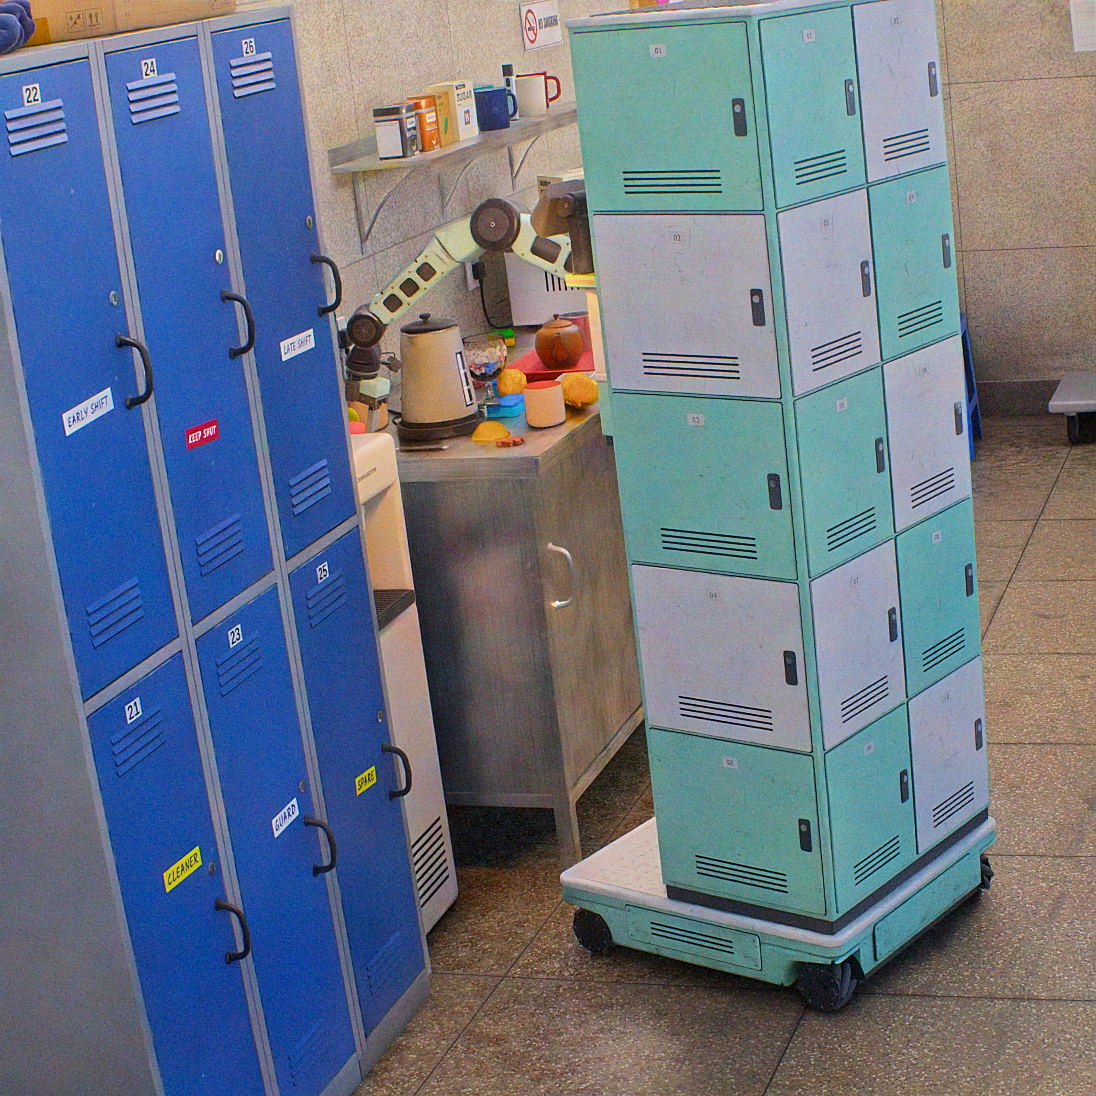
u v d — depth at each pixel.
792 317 3.493
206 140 3.284
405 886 3.976
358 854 3.791
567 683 4.459
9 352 2.801
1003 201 7.771
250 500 3.429
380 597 4.210
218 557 3.331
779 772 3.757
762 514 3.612
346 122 4.801
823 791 3.720
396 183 5.056
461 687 4.440
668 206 3.537
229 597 3.364
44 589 2.902
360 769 3.803
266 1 4.432
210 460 3.308
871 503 3.735
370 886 3.835
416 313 5.168
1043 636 5.661
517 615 4.351
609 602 4.706
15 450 2.846
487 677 4.415
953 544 3.969
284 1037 3.516
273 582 3.502
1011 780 4.789
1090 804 4.619
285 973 3.524
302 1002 3.580
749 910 3.908
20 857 3.063
